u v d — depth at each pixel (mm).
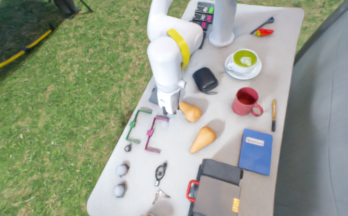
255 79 812
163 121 776
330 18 1029
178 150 713
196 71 824
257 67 824
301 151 864
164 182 668
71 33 2246
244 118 739
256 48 887
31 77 1994
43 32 2303
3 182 1523
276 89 778
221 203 467
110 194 674
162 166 678
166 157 707
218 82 829
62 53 2109
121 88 1789
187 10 1072
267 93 775
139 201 651
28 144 1640
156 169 676
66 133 1642
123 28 2175
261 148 669
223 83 823
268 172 631
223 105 775
